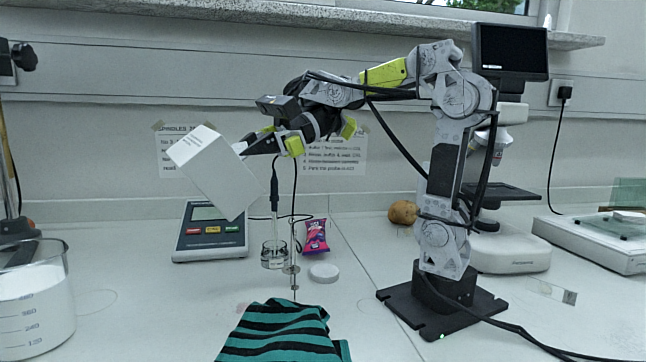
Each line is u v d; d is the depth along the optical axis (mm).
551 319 503
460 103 435
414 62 461
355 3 976
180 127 878
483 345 443
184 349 419
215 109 887
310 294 553
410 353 425
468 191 684
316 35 900
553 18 1087
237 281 587
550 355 427
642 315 518
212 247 664
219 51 818
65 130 823
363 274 626
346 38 918
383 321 488
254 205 929
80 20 779
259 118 917
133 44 775
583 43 951
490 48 636
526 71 647
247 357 407
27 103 793
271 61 848
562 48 1035
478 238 677
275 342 411
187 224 717
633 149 1226
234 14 772
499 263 617
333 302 533
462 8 1052
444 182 474
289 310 473
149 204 869
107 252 681
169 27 822
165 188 905
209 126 892
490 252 618
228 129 906
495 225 707
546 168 1160
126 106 841
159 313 490
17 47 571
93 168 856
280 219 916
